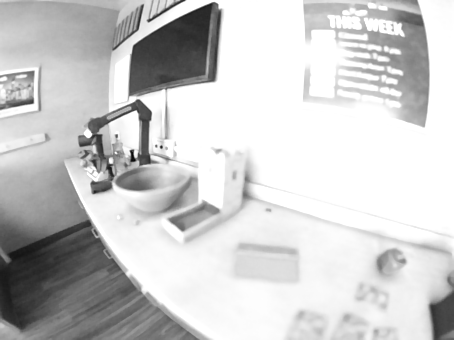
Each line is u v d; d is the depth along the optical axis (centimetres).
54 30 52.8
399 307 16.6
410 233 35.3
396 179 37.9
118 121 128.8
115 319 62.7
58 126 99.1
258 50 49.2
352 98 38.2
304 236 46.0
